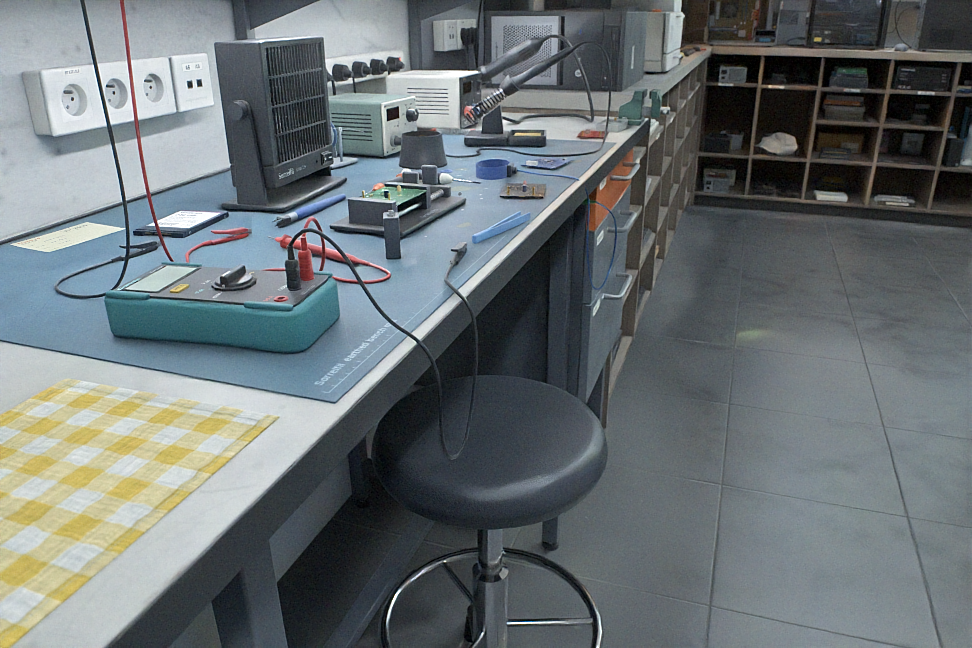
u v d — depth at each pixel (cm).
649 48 229.8
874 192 452.5
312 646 142.6
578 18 181.0
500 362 157.6
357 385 51.9
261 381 52.1
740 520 176.9
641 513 180.0
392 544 170.4
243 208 95.9
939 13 379.3
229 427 46.6
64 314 64.1
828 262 355.3
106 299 58.0
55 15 90.9
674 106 306.4
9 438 45.3
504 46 189.4
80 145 97.4
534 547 169.1
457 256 76.3
